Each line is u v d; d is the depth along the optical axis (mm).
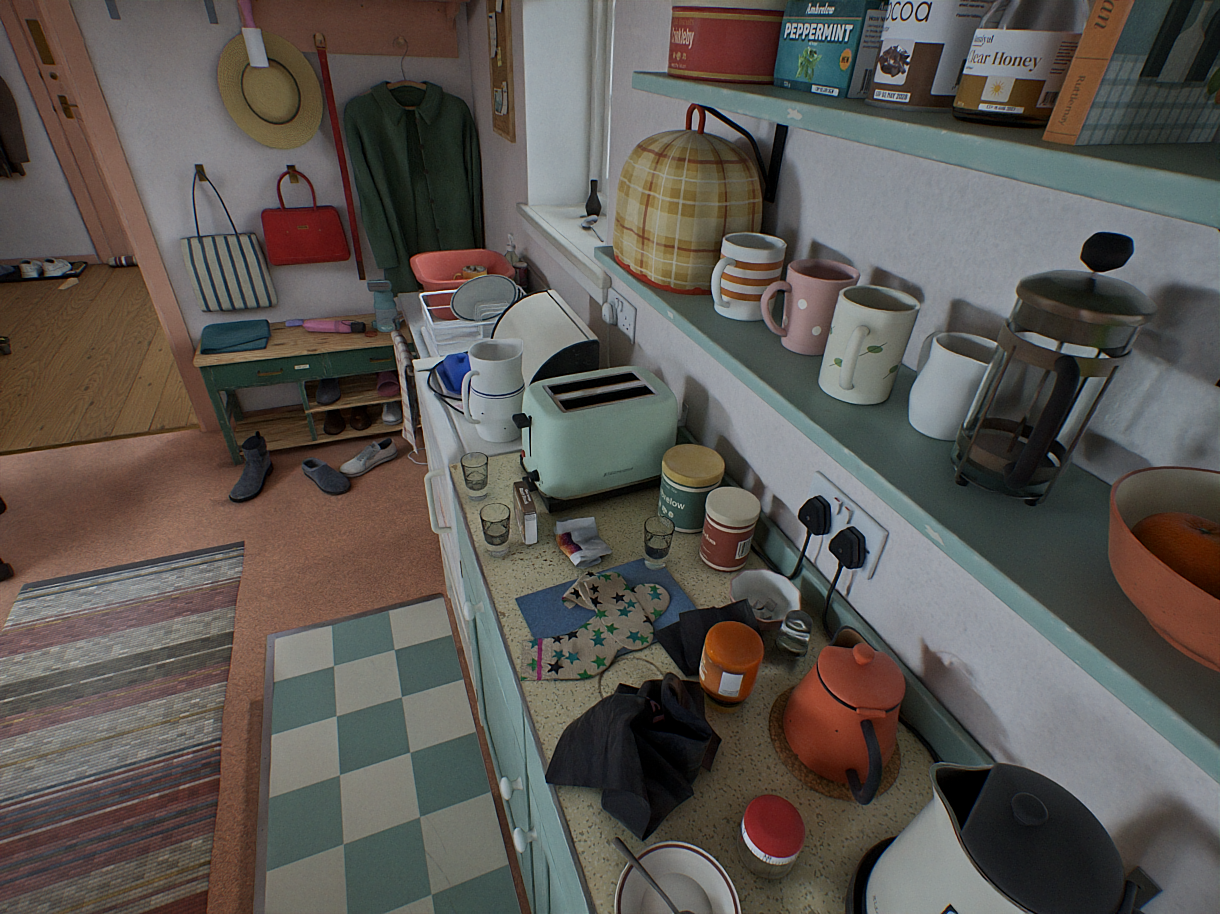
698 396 1261
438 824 1552
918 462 584
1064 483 566
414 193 2670
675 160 864
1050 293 454
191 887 1415
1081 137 399
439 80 2537
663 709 739
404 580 2219
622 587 1008
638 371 1230
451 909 1406
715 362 1175
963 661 761
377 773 1649
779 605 981
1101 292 442
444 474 1353
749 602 963
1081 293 444
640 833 686
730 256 812
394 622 2061
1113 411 556
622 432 1119
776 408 688
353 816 1558
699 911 644
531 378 1433
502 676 1035
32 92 4084
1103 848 497
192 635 1979
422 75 2506
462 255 2195
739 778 766
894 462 582
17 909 1366
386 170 2601
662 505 1136
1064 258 571
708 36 728
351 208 2603
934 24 514
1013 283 619
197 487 2592
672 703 715
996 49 456
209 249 2500
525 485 1107
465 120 2580
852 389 659
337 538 2380
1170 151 399
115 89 2193
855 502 888
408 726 1762
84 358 3471
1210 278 477
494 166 2474
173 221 2459
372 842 1512
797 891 668
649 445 1163
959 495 544
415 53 2444
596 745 736
